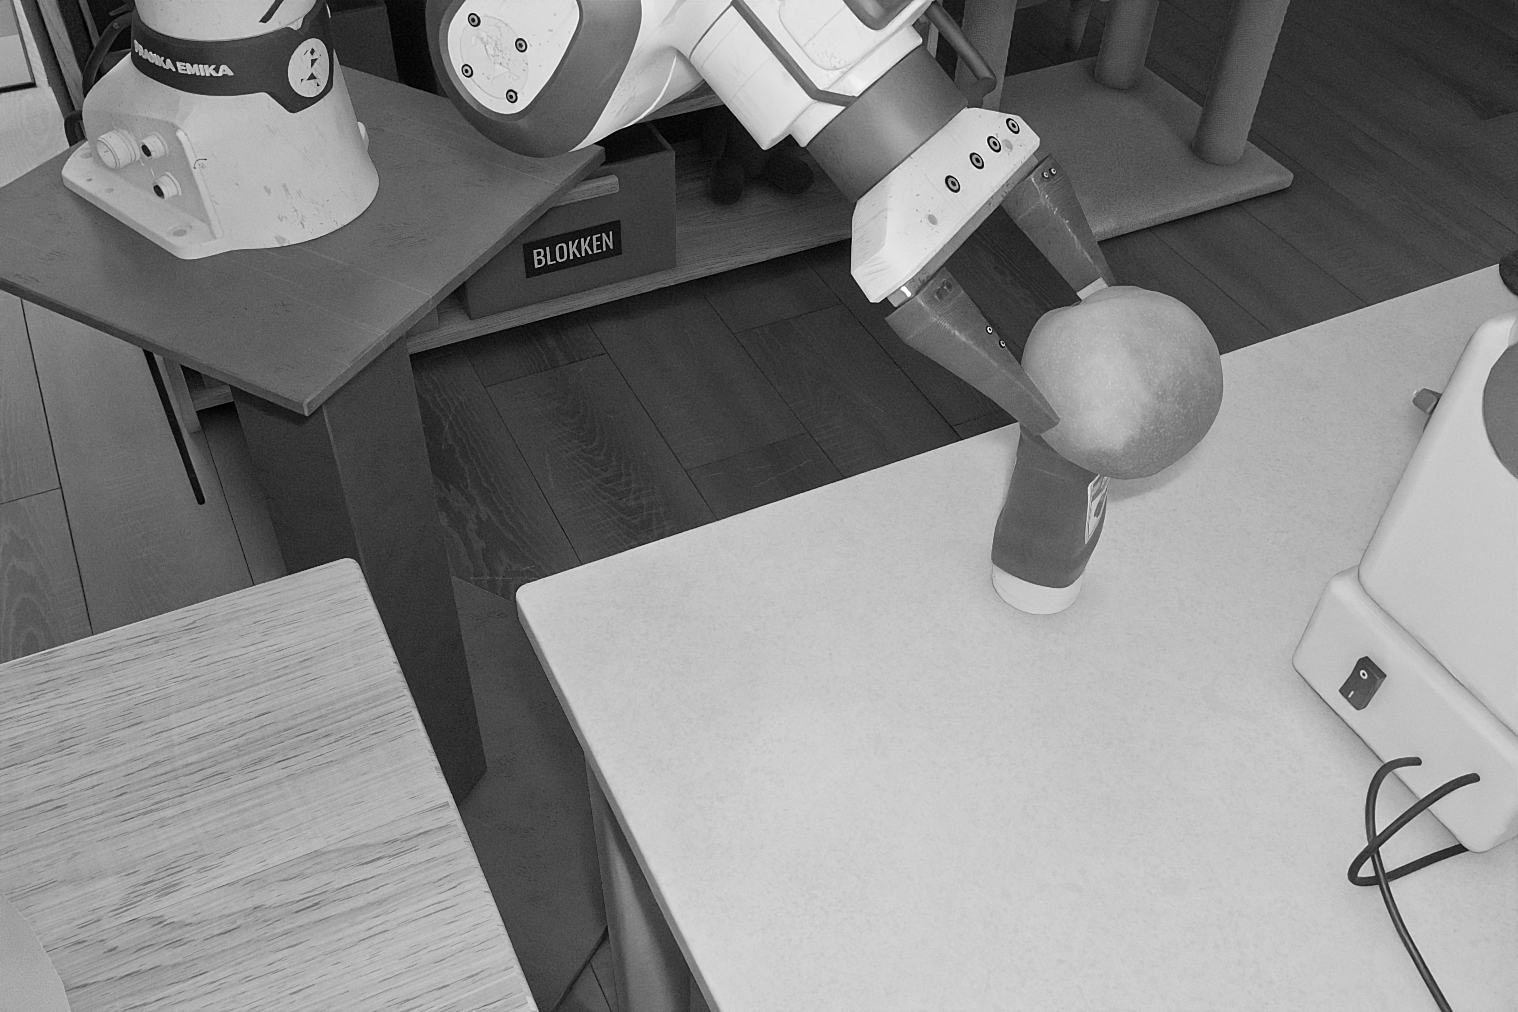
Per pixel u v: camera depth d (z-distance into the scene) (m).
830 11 0.507
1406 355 0.925
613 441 1.940
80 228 0.957
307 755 0.666
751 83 0.533
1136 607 0.761
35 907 0.607
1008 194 0.588
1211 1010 0.600
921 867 0.645
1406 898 0.641
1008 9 2.366
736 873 0.640
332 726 0.678
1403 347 0.931
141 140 0.930
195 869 0.622
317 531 1.176
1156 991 0.605
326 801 0.649
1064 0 2.950
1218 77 2.345
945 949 0.616
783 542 0.788
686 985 1.016
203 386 1.920
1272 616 0.760
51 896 0.611
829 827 0.658
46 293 0.904
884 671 0.725
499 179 1.015
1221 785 0.681
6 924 0.227
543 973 1.374
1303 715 0.713
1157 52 2.797
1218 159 2.427
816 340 2.112
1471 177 2.497
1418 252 2.325
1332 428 0.871
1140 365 0.536
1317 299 2.224
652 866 0.642
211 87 0.874
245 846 0.631
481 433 1.944
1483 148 2.570
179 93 0.887
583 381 2.029
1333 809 0.674
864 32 0.506
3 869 0.619
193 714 0.681
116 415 1.948
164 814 0.641
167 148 0.914
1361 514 0.818
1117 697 0.717
